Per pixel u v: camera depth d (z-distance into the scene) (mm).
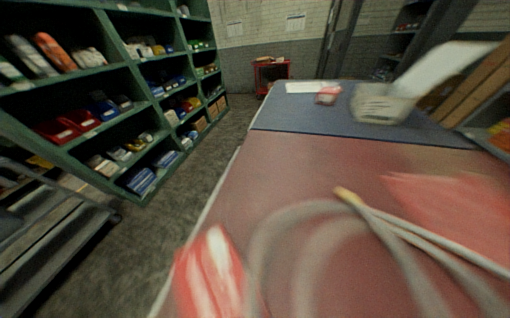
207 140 2200
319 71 2724
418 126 362
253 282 114
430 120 380
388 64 2416
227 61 3376
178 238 1109
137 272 943
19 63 722
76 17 845
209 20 1864
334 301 138
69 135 789
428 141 311
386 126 376
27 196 921
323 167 285
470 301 121
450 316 116
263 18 2556
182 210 1305
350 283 148
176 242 1086
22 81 632
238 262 138
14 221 690
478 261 122
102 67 868
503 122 899
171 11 1315
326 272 158
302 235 193
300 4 2266
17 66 717
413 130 350
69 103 969
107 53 1008
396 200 213
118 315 771
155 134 1524
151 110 1396
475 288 119
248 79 3593
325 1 2150
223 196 258
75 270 973
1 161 591
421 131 344
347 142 338
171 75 1710
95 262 1009
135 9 981
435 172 243
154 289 863
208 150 1992
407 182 227
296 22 2468
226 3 2516
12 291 758
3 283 793
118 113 1048
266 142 371
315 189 248
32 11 678
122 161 1166
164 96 1403
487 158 252
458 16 1345
